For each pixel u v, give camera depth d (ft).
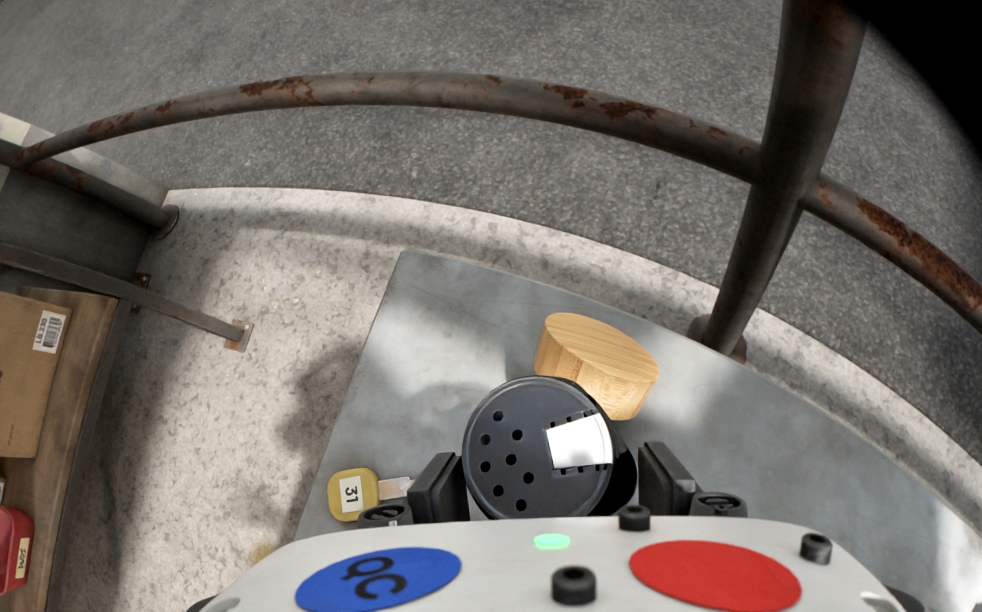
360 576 0.214
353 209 2.632
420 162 2.393
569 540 0.210
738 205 1.623
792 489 0.524
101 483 3.940
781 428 0.519
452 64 2.143
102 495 3.946
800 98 0.377
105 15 3.732
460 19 2.017
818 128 0.414
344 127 2.566
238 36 2.823
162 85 3.283
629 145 1.820
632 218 1.928
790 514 0.530
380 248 2.596
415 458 0.786
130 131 1.659
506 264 2.288
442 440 0.761
